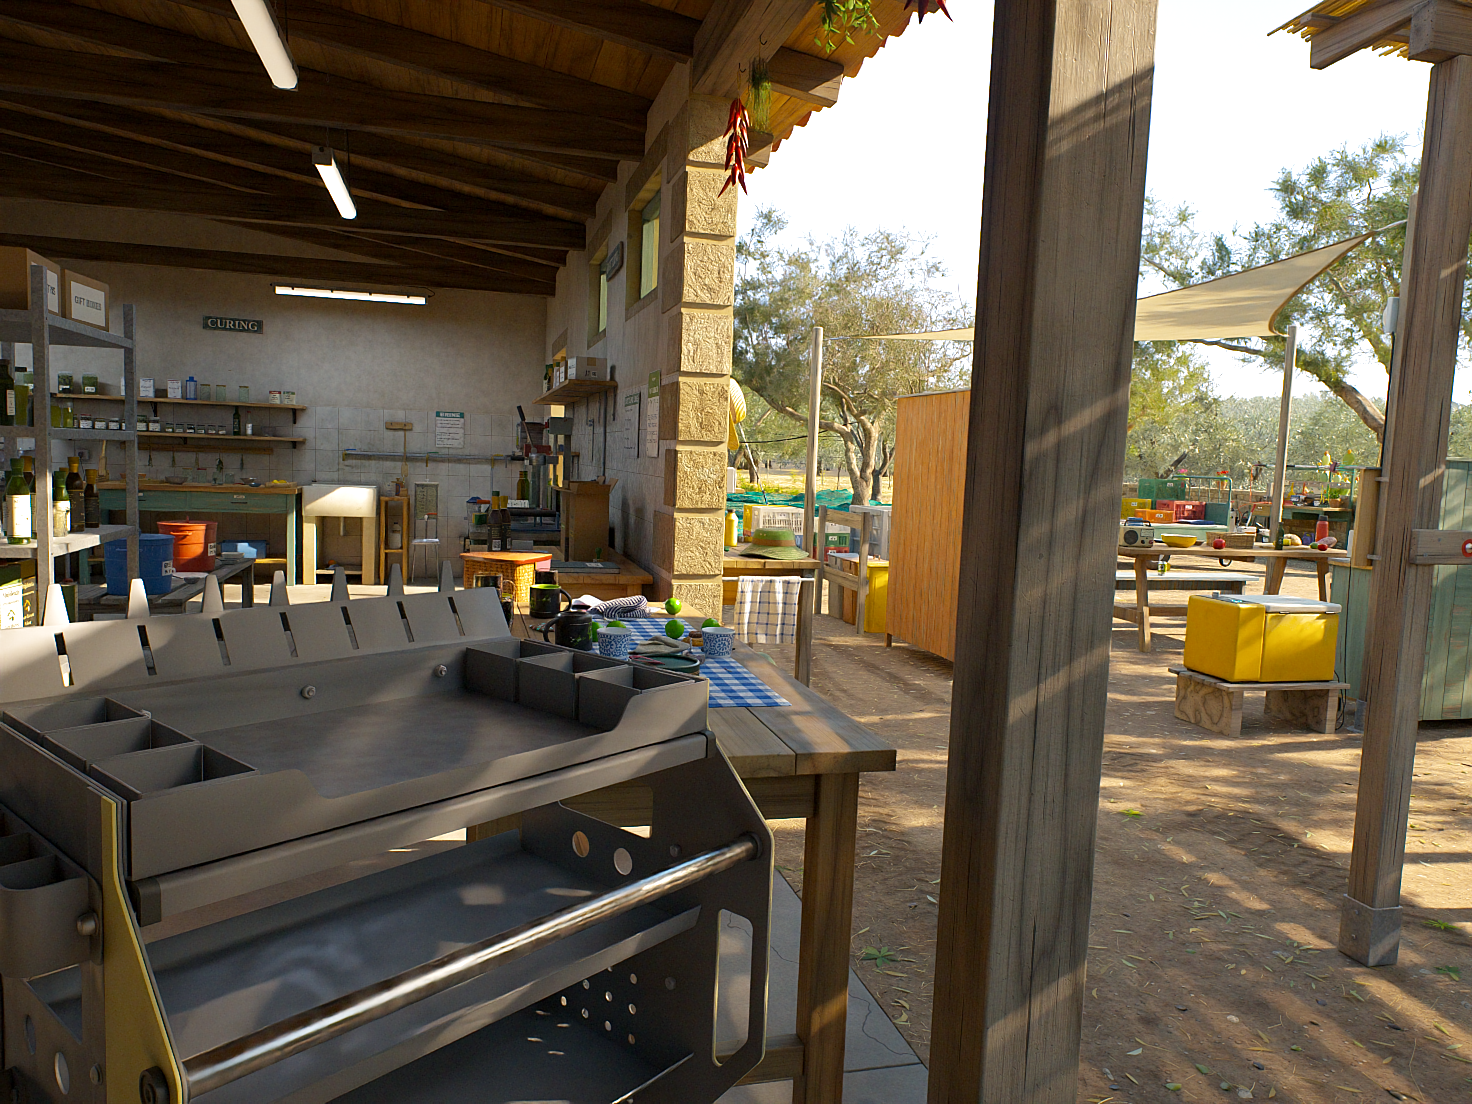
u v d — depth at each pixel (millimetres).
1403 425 2693
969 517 1686
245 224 9221
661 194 4294
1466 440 38654
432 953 1177
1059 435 1544
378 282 8761
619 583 4146
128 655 1110
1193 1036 2398
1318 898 3216
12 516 3309
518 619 2996
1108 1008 2507
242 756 1056
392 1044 996
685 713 1212
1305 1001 2578
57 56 4097
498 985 1113
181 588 5880
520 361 10043
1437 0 2529
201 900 786
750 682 2280
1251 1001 2566
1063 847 1619
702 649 2602
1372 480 5291
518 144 4597
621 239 5379
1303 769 4633
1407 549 2677
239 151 6704
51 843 852
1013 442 1555
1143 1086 2193
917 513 6805
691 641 2582
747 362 20364
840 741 1835
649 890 1063
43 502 3266
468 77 4451
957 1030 1700
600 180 6112
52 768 842
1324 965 2774
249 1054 750
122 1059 760
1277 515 10261
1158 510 14206
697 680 1250
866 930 2871
